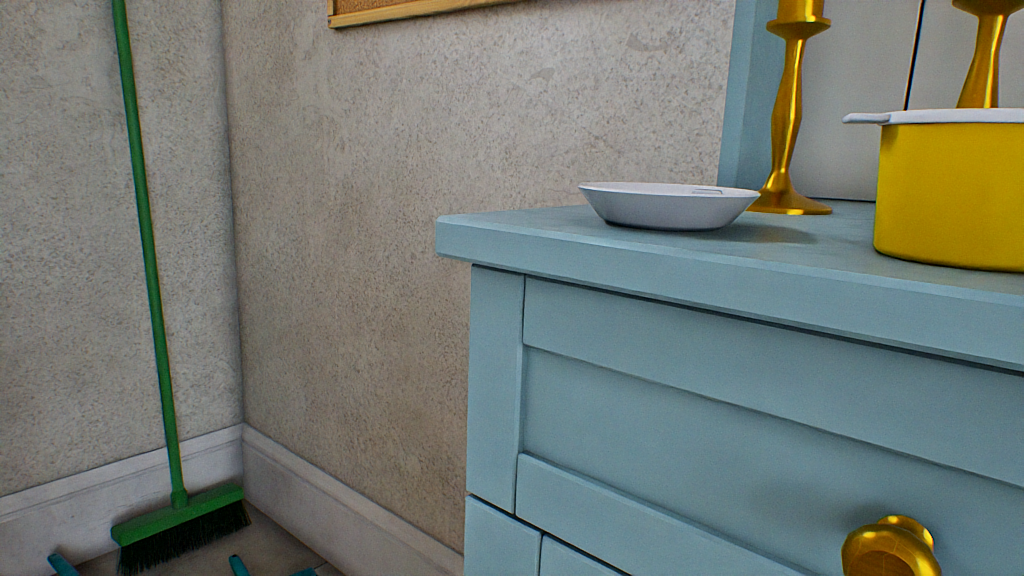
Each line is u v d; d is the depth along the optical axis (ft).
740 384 0.918
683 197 1.024
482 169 3.274
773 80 2.013
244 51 4.625
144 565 4.606
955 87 1.861
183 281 4.887
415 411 3.911
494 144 3.197
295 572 4.589
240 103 4.765
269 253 4.793
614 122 2.739
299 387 4.780
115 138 4.381
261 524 5.145
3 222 3.995
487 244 1.136
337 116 4.010
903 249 0.866
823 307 0.784
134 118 4.284
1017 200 0.774
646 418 1.055
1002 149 0.766
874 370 0.801
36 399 4.289
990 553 0.767
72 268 4.318
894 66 1.952
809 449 0.890
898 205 0.867
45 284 4.217
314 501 4.727
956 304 0.695
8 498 4.237
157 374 4.857
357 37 3.776
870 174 2.034
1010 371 0.714
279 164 4.529
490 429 1.268
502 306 1.200
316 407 4.661
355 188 3.992
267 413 5.169
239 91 4.750
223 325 5.185
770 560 0.932
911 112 0.829
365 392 4.229
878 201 0.920
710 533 0.992
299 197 4.421
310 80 4.144
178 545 4.741
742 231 1.141
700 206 1.040
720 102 2.431
